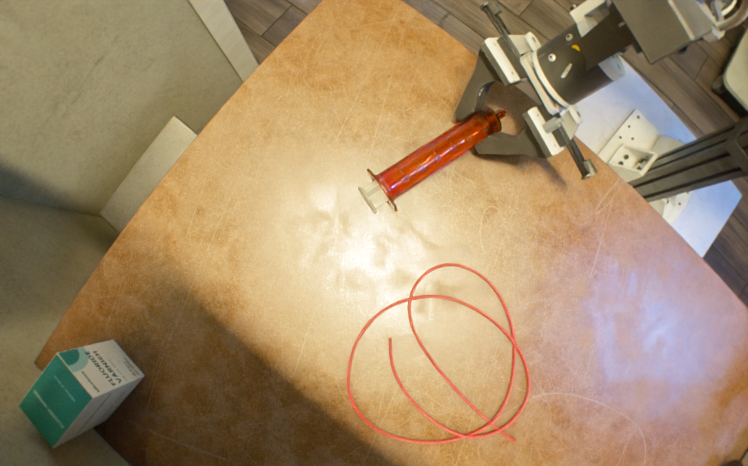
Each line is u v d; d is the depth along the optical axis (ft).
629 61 4.445
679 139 2.797
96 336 1.394
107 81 2.392
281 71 1.458
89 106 2.398
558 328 1.391
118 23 2.146
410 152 1.435
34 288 1.778
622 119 2.808
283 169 1.433
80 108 2.340
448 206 1.422
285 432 1.371
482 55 1.213
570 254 1.409
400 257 1.411
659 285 1.399
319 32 1.468
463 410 1.374
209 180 1.431
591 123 2.806
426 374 1.383
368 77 1.454
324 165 1.433
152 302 1.403
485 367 1.384
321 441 1.368
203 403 1.378
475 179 1.428
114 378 1.226
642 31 0.702
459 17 4.480
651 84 4.425
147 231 1.420
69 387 1.076
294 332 1.395
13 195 2.264
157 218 1.423
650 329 1.388
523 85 4.421
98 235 2.950
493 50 1.155
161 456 1.364
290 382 1.383
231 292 1.404
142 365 1.387
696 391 1.369
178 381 1.383
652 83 4.430
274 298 1.403
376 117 1.444
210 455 1.365
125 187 2.949
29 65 1.807
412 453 1.364
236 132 1.443
